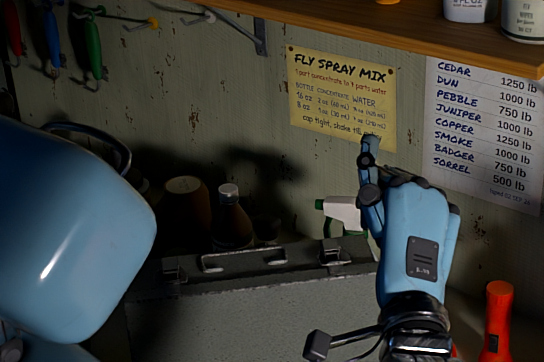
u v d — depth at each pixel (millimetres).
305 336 1410
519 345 1605
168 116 1991
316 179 1822
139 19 1922
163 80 1955
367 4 1424
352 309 1398
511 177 1568
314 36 1684
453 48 1281
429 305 949
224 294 1358
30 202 726
